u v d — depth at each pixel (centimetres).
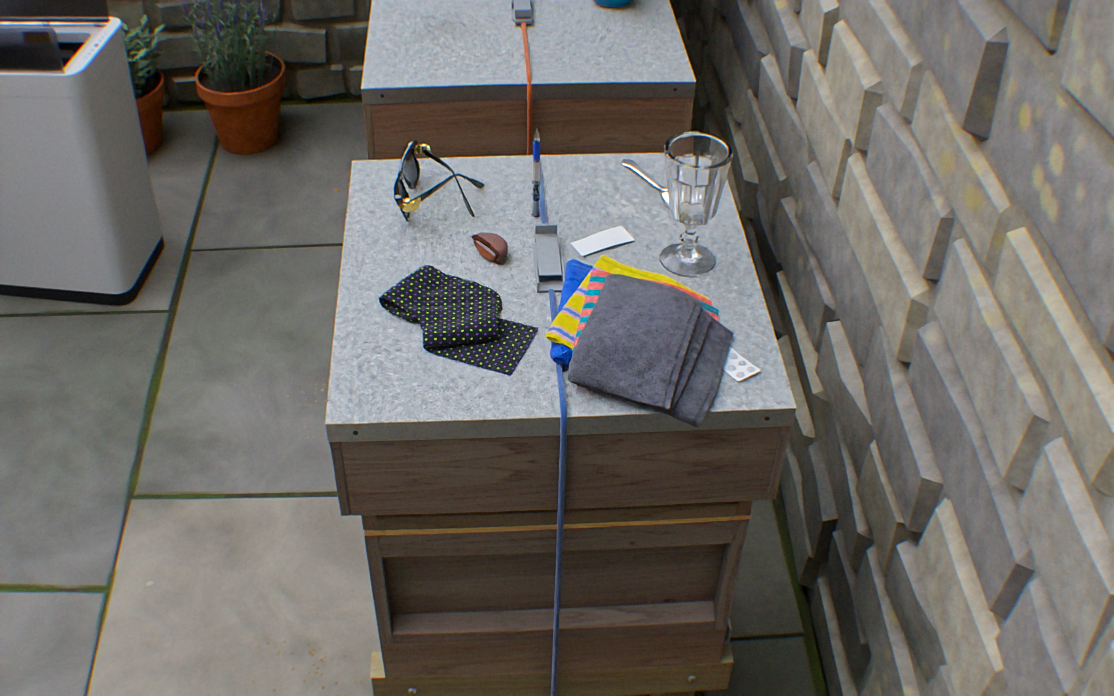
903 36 160.2
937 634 152.8
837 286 196.5
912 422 161.5
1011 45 127.2
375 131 188.1
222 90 314.0
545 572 155.7
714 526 147.9
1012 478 128.6
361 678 205.4
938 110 147.0
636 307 136.5
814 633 216.3
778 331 237.8
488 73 186.3
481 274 149.3
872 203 175.5
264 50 335.6
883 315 170.4
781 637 212.8
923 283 158.6
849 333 190.5
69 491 235.8
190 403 255.3
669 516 146.2
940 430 149.8
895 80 162.1
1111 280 105.8
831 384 196.4
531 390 134.2
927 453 156.6
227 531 229.3
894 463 165.1
